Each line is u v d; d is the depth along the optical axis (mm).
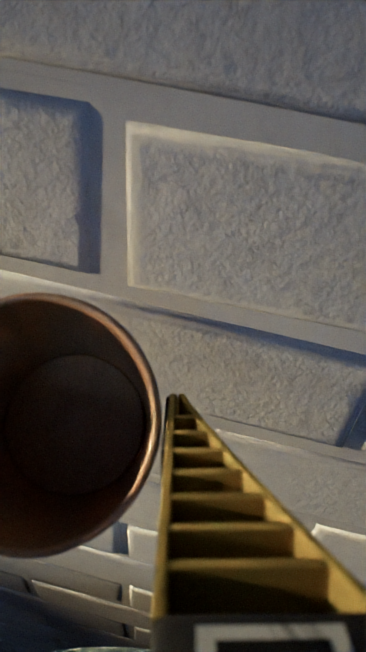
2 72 151
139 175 163
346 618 65
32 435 182
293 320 195
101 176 169
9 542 124
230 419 246
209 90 139
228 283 185
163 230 176
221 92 139
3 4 134
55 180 172
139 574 448
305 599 77
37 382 185
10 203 184
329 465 257
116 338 138
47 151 165
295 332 199
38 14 134
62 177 171
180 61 135
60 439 182
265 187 155
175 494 95
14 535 129
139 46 134
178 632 64
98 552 437
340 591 74
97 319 133
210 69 134
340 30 121
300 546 83
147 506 343
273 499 92
